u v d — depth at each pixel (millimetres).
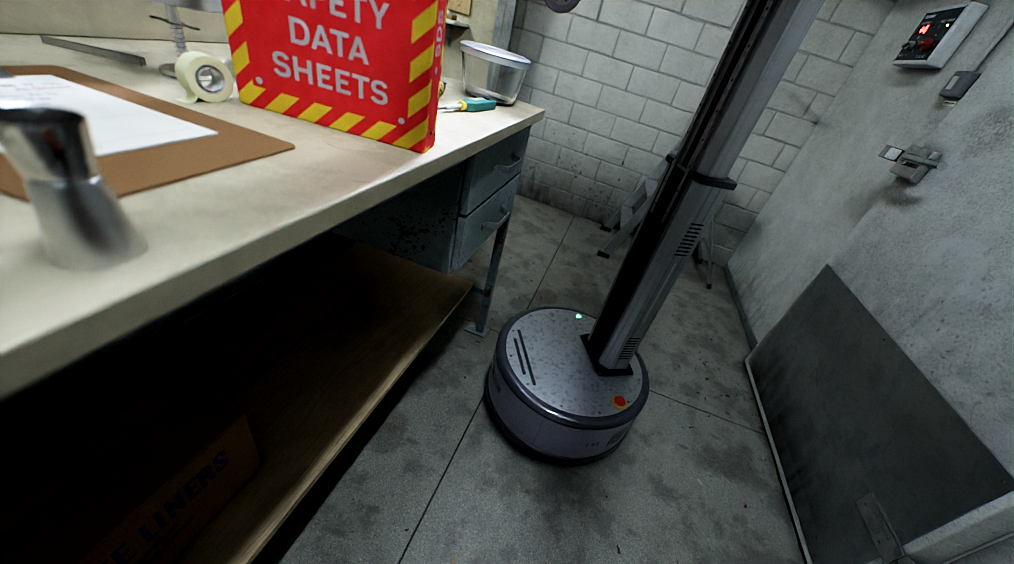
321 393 903
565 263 2219
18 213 251
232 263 282
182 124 406
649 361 1693
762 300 2063
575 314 1399
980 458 793
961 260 988
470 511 1001
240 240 286
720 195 858
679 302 2195
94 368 758
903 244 1186
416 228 840
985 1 1324
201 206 308
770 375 1606
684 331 1963
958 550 816
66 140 198
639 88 2338
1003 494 737
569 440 1053
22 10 503
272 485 724
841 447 1134
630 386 1170
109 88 437
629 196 2695
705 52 2164
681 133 2406
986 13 1301
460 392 1297
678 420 1452
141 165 327
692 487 1232
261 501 699
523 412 1059
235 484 687
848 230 1587
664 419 1438
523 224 2498
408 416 1175
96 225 223
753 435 1491
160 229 274
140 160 333
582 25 2245
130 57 521
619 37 2229
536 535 995
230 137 415
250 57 482
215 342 940
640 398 1140
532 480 1113
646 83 2315
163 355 881
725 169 833
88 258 226
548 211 2786
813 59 2060
